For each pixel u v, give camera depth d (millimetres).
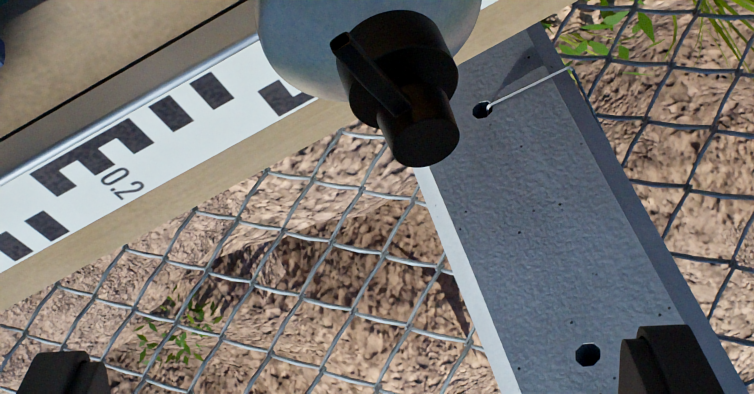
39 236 501
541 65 735
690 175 783
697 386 112
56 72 468
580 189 671
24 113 480
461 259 686
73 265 560
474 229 688
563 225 663
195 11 463
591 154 681
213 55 453
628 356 122
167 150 482
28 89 471
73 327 968
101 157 475
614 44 873
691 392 111
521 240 670
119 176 486
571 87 726
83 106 472
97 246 554
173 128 473
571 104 712
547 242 661
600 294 629
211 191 545
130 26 460
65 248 549
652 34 1507
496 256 671
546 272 651
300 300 877
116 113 462
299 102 480
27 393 117
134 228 551
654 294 614
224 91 465
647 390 114
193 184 538
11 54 455
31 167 470
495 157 711
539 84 727
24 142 477
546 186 682
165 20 462
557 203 672
